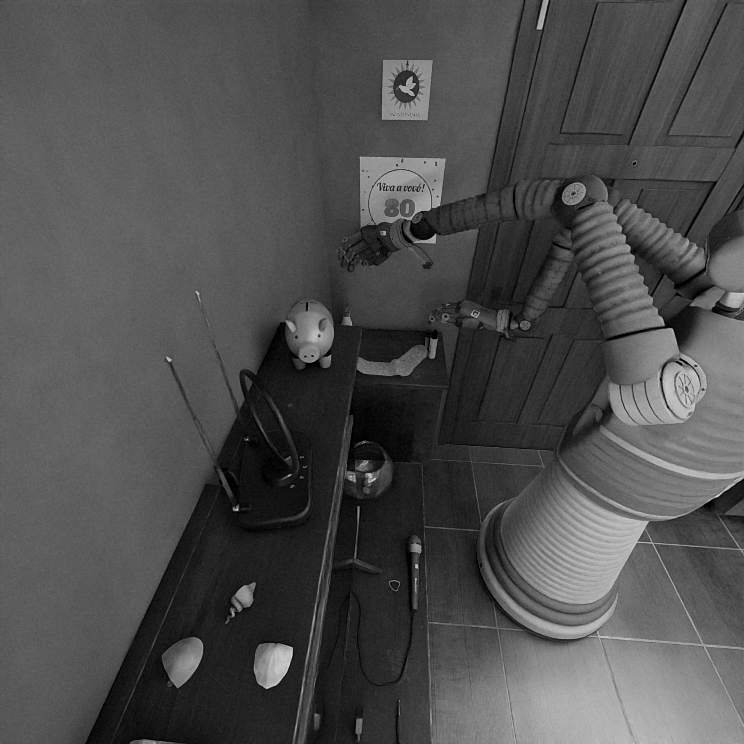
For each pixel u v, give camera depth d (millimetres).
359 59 1123
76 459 341
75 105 321
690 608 1632
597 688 1424
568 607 1422
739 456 793
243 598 447
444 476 2128
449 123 1213
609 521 1157
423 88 1152
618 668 1471
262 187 769
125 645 421
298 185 1041
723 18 1015
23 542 295
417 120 1214
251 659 419
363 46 1103
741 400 716
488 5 1028
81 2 322
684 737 1324
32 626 306
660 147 1216
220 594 468
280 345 863
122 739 369
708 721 1356
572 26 1043
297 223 1051
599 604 1431
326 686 650
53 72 299
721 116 1155
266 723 379
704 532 1891
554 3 1016
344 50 1112
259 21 709
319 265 1385
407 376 1488
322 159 1309
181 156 480
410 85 1150
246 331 724
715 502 1921
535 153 1252
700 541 1856
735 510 1843
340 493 742
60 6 302
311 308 749
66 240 319
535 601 1480
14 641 292
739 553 1813
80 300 337
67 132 315
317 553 507
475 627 1572
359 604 1135
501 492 2054
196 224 524
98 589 376
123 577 412
